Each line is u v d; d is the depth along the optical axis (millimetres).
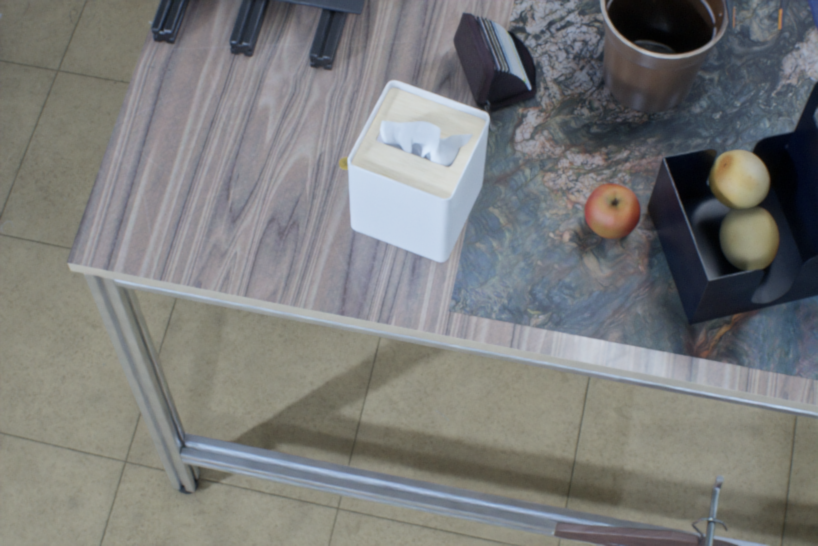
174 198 1835
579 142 1879
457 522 2600
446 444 2667
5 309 2775
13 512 2593
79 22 3083
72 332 2756
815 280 1736
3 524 2583
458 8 1974
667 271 1797
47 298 2787
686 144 1881
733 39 1958
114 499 2609
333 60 1922
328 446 2662
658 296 1782
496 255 1804
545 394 2713
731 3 1741
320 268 1794
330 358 2740
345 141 1876
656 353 1749
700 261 1669
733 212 1768
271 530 2588
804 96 1919
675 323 1766
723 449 2668
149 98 1903
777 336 1760
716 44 1954
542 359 1760
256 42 1939
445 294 1780
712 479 2641
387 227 1775
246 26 1926
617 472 2646
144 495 2613
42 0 3109
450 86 1917
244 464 2412
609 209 1763
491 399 2708
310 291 1780
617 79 1864
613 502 2620
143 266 1792
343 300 1775
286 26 1957
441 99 1726
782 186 1820
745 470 2650
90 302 2785
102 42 3059
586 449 2666
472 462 2652
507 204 1837
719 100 1913
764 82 1927
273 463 2423
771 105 1911
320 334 2762
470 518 2403
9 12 3094
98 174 1850
